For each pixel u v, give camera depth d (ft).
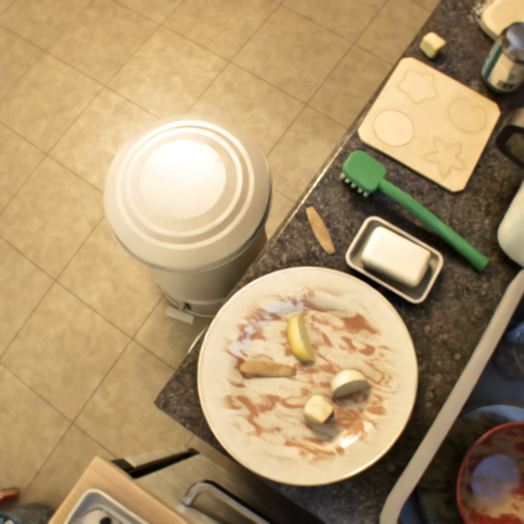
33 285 5.695
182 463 3.799
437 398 2.448
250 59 6.343
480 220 2.658
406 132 2.756
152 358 5.494
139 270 5.722
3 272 5.734
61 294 5.667
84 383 5.435
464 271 2.594
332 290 2.444
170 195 3.791
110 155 6.055
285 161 6.005
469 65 2.885
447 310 2.549
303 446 2.305
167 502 2.493
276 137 6.079
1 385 5.429
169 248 3.769
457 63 2.888
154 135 3.966
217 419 2.304
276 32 6.440
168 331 5.561
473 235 2.639
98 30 6.502
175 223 3.757
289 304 2.451
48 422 5.335
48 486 5.170
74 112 6.206
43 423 5.332
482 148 2.733
